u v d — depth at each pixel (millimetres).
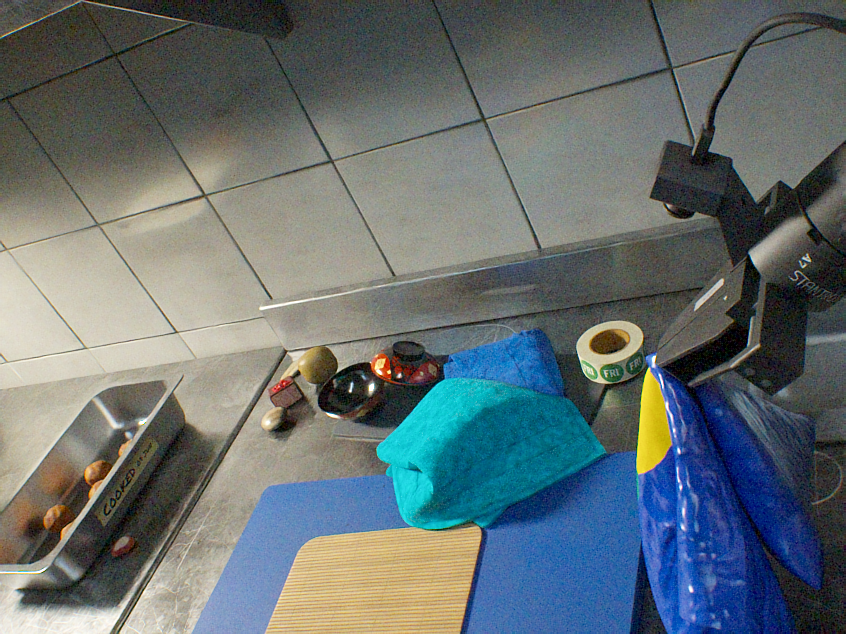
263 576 931
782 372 430
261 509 1018
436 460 852
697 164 462
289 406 1189
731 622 498
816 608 673
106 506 1119
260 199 1167
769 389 439
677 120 923
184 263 1289
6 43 1130
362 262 1183
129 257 1317
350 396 1118
